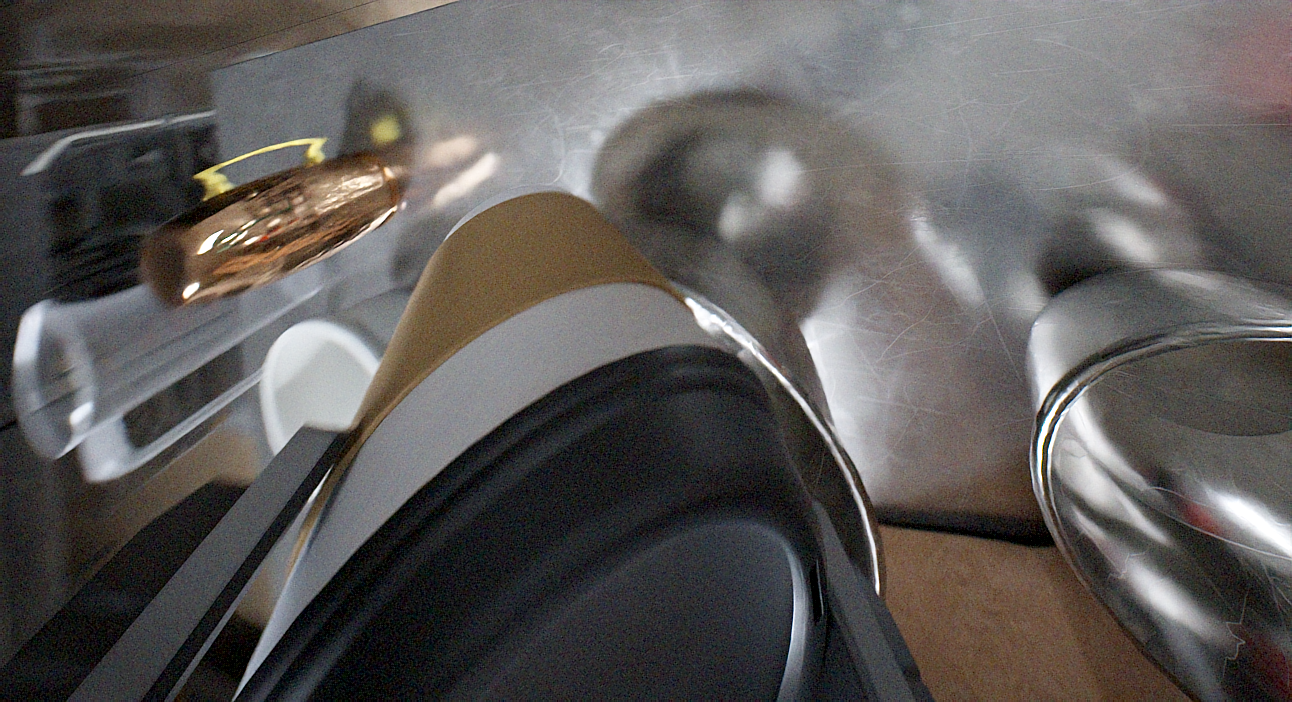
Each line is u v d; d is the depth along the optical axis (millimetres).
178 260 212
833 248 193
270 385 234
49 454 672
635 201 230
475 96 276
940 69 181
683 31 225
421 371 54
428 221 285
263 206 234
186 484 1873
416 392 52
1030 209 167
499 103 268
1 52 3038
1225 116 149
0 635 595
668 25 229
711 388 51
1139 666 128
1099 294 132
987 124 174
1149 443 144
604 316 60
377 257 301
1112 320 120
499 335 57
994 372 169
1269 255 143
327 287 319
